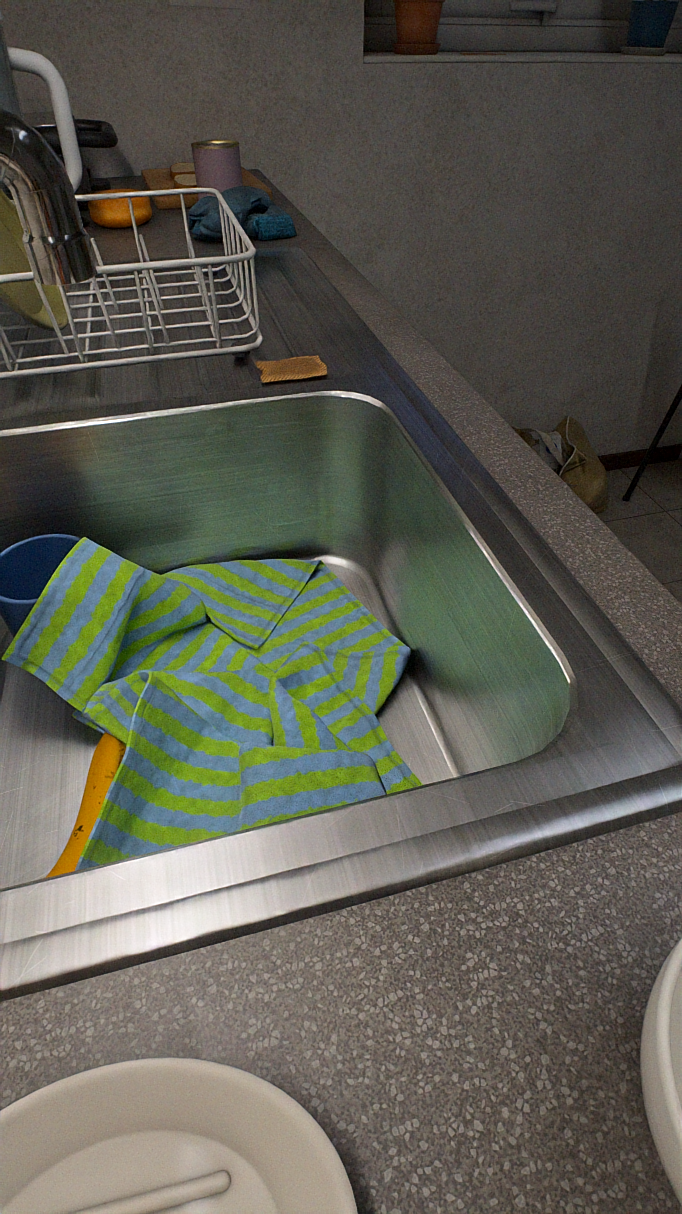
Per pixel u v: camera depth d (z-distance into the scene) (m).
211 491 0.548
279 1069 0.188
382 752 0.458
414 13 1.220
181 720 0.434
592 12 1.434
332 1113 0.180
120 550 0.561
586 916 0.220
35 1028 0.195
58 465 0.498
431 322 1.631
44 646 0.456
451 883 0.229
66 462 0.499
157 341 0.617
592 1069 0.187
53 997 0.202
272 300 0.704
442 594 0.438
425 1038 0.194
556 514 0.397
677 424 2.097
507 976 0.206
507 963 0.209
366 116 1.288
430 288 1.569
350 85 1.245
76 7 1.066
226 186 0.962
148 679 0.416
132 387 0.541
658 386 1.967
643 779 0.256
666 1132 0.134
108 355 0.592
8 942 0.211
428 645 0.477
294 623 0.555
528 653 0.335
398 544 0.513
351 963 0.209
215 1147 0.170
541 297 1.663
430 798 0.251
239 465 0.540
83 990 0.203
